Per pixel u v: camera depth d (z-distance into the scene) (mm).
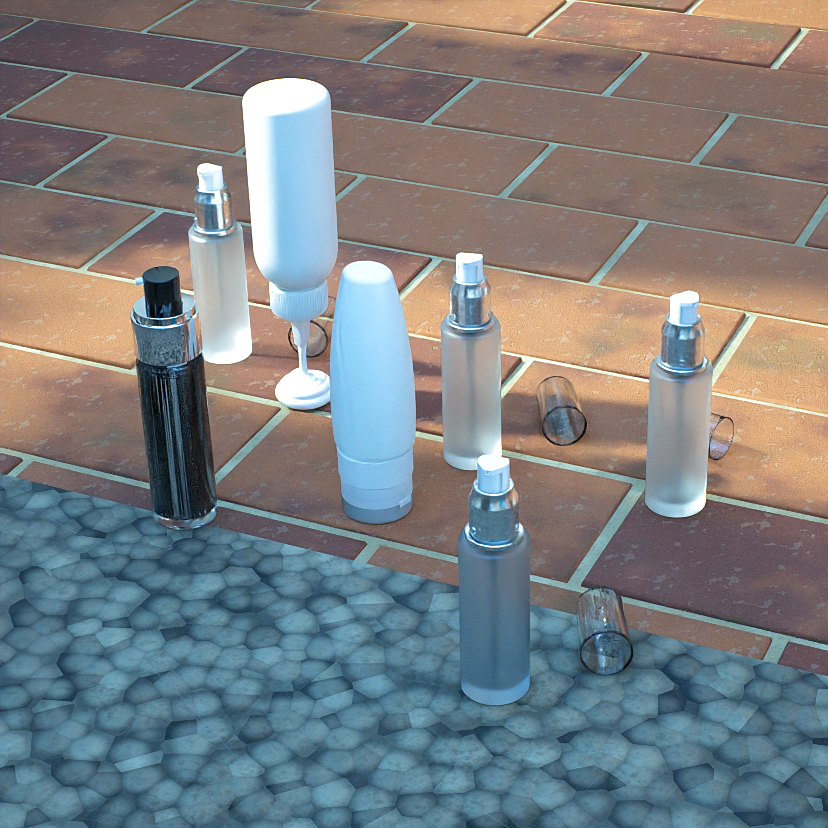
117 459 1188
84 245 1455
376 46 1816
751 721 958
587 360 1280
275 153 1140
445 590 1061
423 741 952
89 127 1660
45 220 1496
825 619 1027
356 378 1070
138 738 960
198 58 1798
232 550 1100
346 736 957
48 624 1043
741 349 1287
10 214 1507
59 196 1534
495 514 922
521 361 1287
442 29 1847
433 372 1271
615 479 1159
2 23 1900
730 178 1529
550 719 964
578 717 964
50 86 1756
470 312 1117
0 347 1317
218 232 1243
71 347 1315
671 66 1744
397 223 1471
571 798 913
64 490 1159
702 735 950
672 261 1402
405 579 1071
